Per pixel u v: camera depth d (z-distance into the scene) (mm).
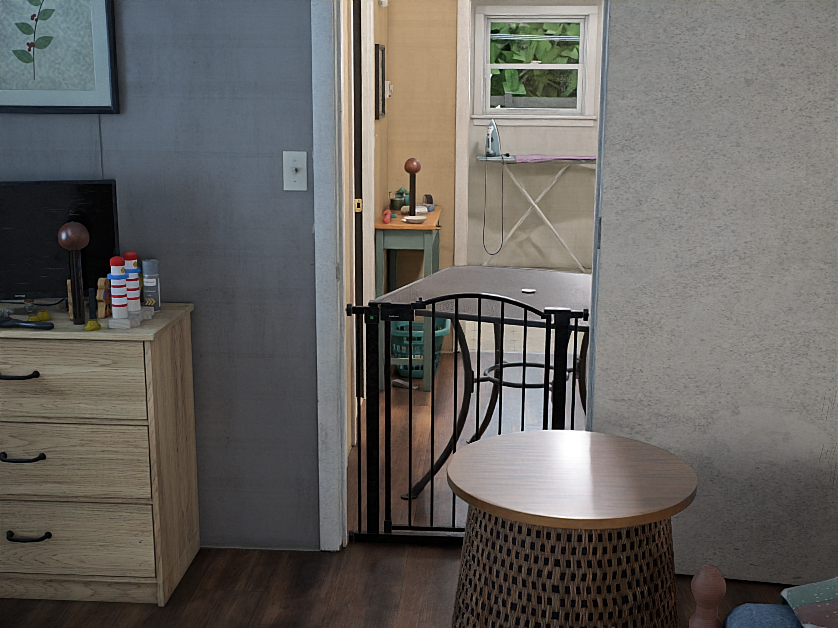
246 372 3330
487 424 4313
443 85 5584
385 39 5438
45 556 3071
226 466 3403
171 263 3269
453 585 3221
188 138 3182
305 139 3160
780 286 3033
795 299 3032
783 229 2998
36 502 3036
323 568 3327
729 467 3174
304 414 3348
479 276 4188
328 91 3111
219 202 3218
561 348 3324
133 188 3226
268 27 3096
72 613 3043
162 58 3135
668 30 2946
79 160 3218
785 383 3088
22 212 3010
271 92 3136
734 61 2929
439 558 3400
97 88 3160
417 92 5600
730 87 2946
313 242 3226
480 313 3322
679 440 3187
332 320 3262
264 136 3166
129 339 2899
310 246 3229
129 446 2979
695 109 2976
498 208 8404
